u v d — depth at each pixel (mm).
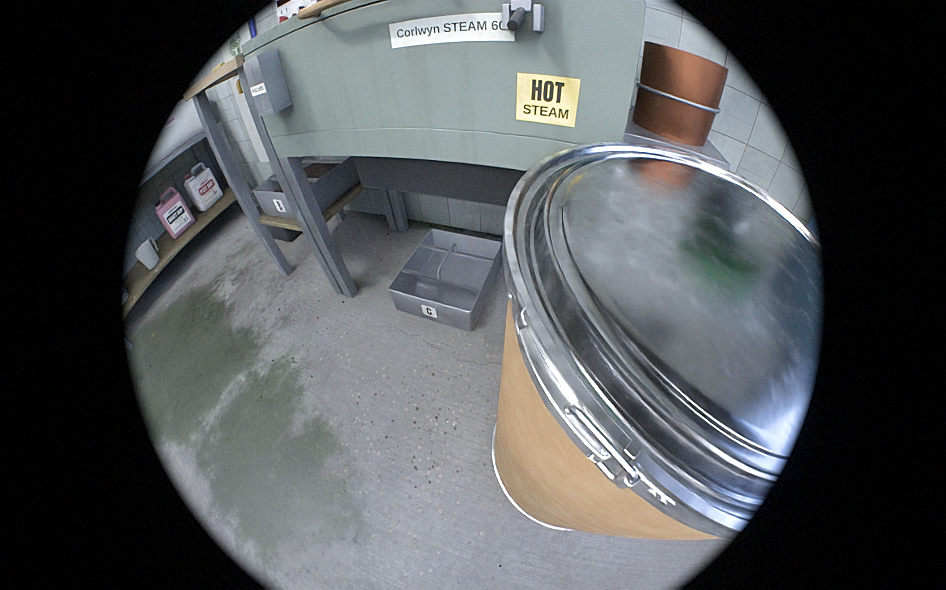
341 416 743
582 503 199
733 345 125
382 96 425
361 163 674
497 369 829
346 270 960
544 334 136
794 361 111
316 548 506
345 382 813
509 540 536
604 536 518
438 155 484
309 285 1090
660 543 478
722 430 100
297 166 648
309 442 690
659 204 216
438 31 320
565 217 202
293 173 643
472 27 305
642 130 455
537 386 130
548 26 276
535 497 343
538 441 216
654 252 175
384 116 455
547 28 279
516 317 155
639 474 95
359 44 359
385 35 340
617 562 470
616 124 342
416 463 663
